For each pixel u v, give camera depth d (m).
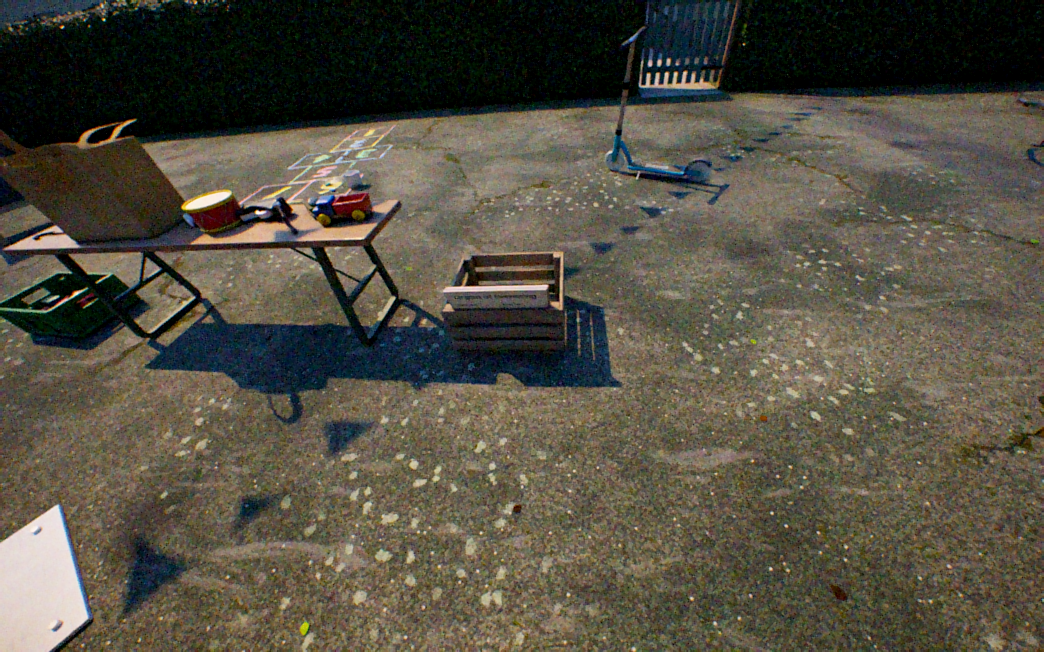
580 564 0.753
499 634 0.674
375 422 1.061
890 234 1.611
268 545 0.820
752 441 0.927
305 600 0.734
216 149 3.993
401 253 1.805
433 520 0.842
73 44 4.284
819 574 0.702
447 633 0.680
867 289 1.338
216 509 0.892
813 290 1.357
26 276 1.982
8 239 2.458
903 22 3.456
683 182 2.205
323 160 3.216
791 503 0.807
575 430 0.995
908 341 1.133
